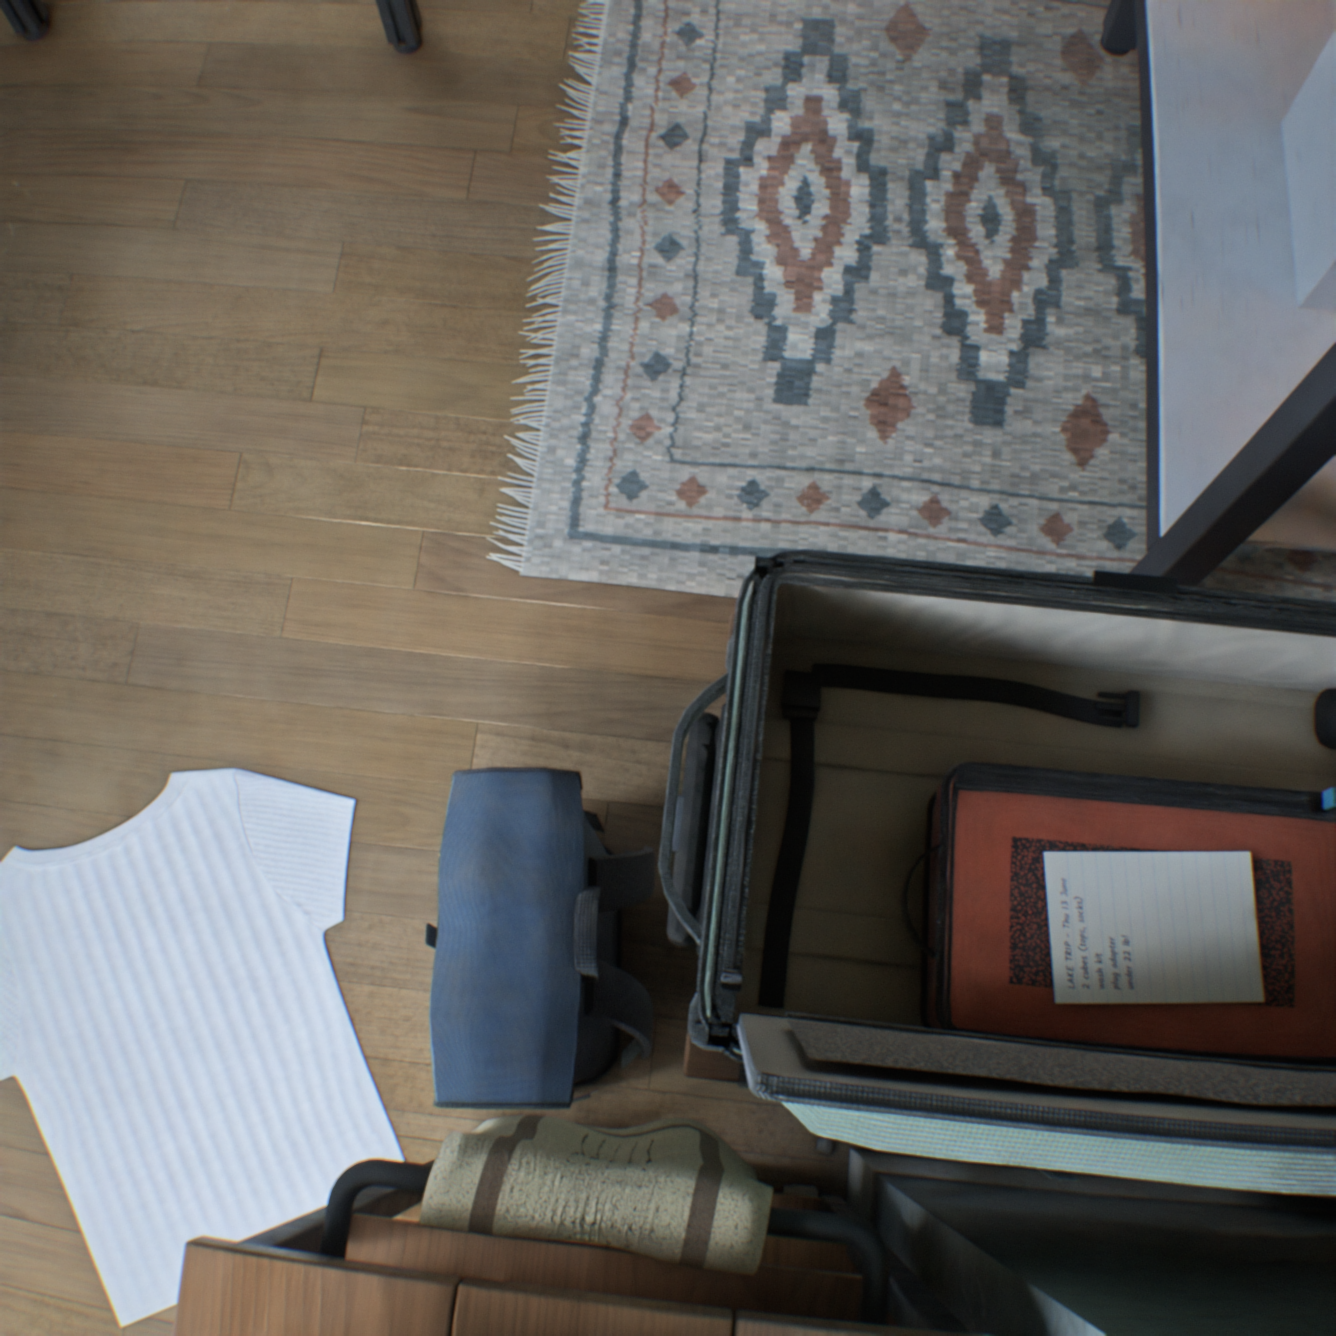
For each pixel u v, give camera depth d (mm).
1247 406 1496
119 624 1687
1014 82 1890
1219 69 1624
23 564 1711
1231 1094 571
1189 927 919
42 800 1626
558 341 1785
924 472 1727
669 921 1027
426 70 1912
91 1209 1491
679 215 1835
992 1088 565
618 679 1661
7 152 1889
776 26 1920
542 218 1842
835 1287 913
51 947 1574
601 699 1654
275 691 1661
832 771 1046
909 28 1918
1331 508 1461
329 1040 1542
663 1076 1531
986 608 955
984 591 912
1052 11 1926
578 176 1855
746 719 890
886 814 1037
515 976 1156
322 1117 1519
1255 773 1039
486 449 1748
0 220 1856
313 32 1935
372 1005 1556
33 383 1782
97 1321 1458
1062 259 1810
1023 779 958
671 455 1737
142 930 1579
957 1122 540
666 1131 952
